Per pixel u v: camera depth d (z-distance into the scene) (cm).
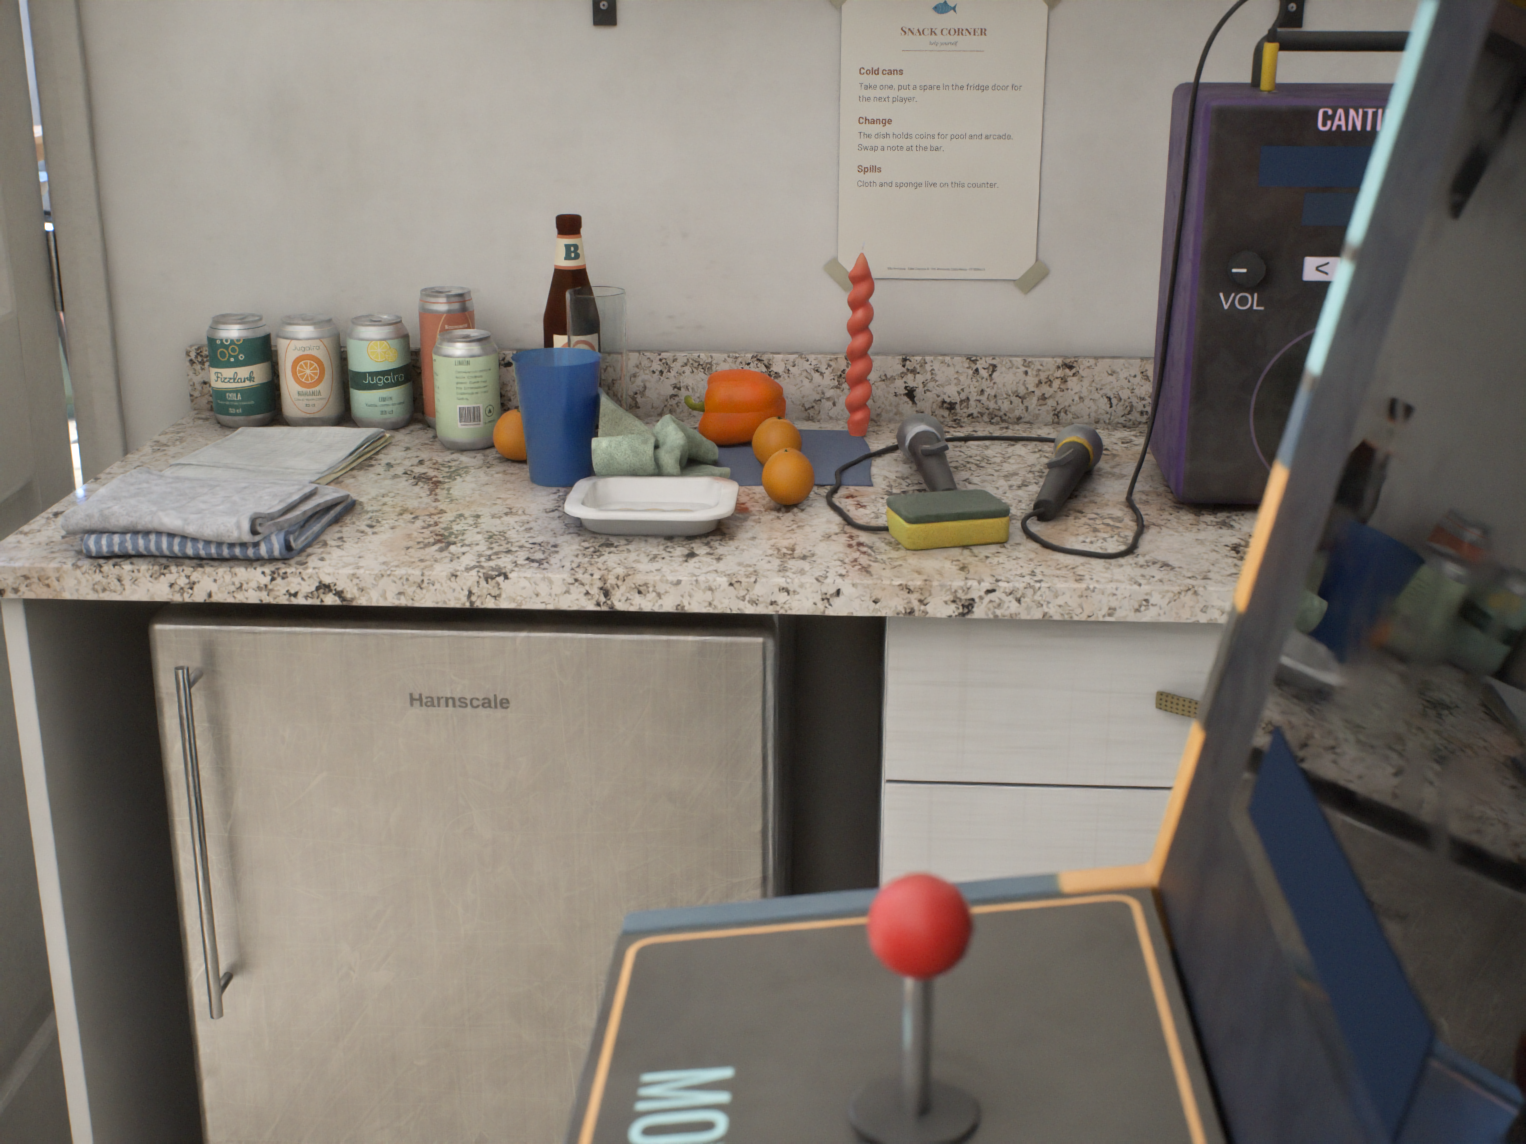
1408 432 59.5
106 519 161.5
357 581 159.7
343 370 211.6
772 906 81.1
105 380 214.2
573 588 158.8
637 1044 72.4
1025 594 156.6
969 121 200.7
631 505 175.8
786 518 174.0
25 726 169.2
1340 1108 53.4
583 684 166.9
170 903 202.5
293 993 178.7
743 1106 67.6
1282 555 71.2
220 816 173.2
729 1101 68.0
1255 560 74.3
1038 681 163.2
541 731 168.6
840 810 227.5
